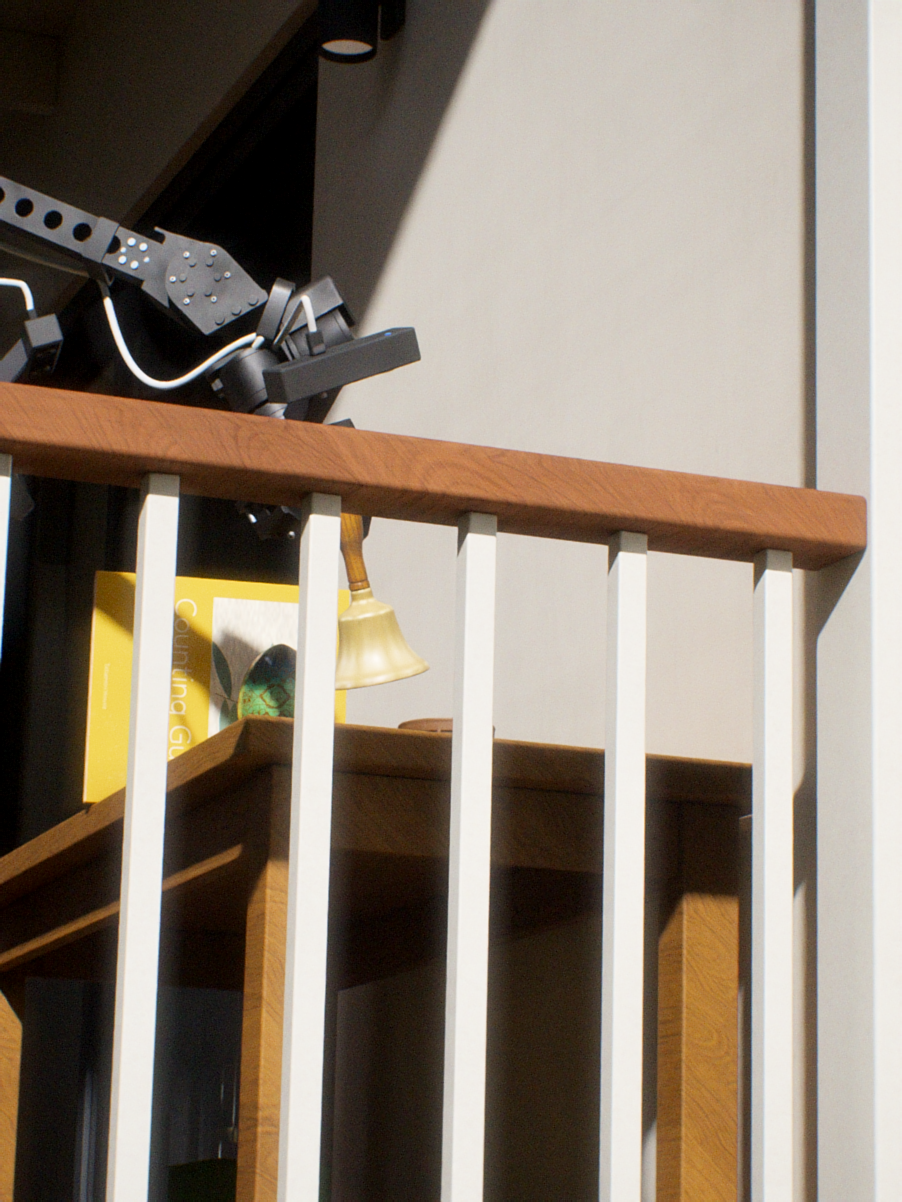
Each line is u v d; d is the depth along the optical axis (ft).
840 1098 7.233
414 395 11.598
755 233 8.957
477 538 7.122
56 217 8.327
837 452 7.581
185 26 15.371
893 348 7.489
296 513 7.900
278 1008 7.766
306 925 6.792
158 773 6.742
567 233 10.324
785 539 7.311
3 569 6.710
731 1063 8.174
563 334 10.266
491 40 11.207
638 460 9.580
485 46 11.260
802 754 8.347
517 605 10.404
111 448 6.752
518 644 10.360
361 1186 11.258
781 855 7.236
